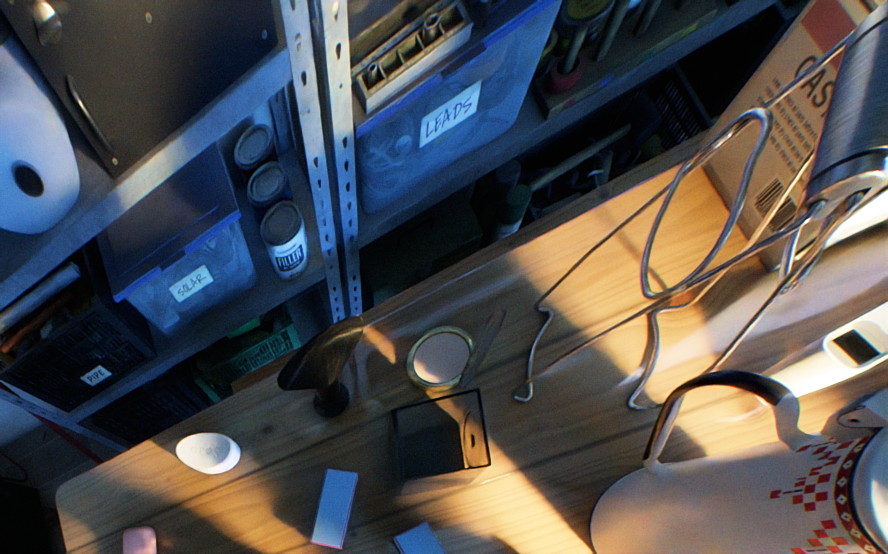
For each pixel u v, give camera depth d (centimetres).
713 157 30.5
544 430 34.8
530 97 69.2
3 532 133.1
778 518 19.0
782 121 26.1
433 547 35.3
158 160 56.3
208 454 44.4
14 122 49.4
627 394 32.7
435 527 37.7
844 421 16.6
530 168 101.3
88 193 60.2
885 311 25.2
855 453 16.4
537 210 96.3
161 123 52.9
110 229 79.8
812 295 29.0
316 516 39.4
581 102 66.5
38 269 66.5
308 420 42.8
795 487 18.3
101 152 54.1
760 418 29.7
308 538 42.3
